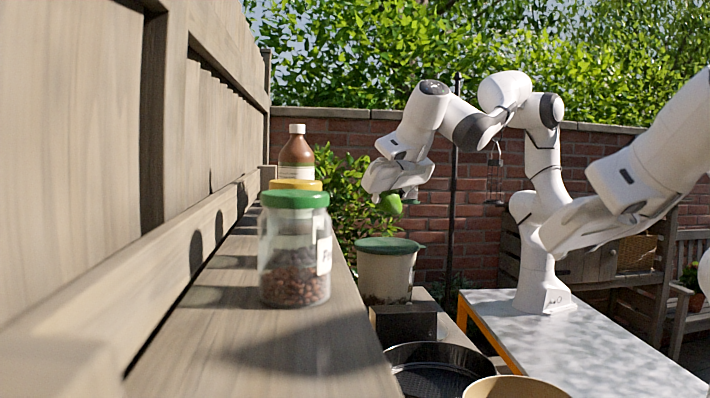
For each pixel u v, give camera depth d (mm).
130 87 425
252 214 1127
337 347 397
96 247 350
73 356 133
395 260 1352
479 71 2980
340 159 2361
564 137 2566
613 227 546
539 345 1147
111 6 370
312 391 320
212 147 902
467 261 2538
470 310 1480
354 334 427
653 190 454
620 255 2216
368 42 2598
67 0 285
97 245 351
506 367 1938
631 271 2247
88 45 322
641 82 3126
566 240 510
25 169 242
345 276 622
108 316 252
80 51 312
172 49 487
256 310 478
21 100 234
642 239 2226
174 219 457
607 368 998
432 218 2481
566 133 2566
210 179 896
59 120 293
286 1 2780
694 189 2786
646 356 1045
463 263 2535
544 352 1103
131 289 294
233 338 404
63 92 295
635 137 499
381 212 2122
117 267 273
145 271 326
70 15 292
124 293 281
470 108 1015
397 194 1141
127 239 431
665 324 2381
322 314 477
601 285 2150
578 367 1012
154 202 484
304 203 480
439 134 2439
